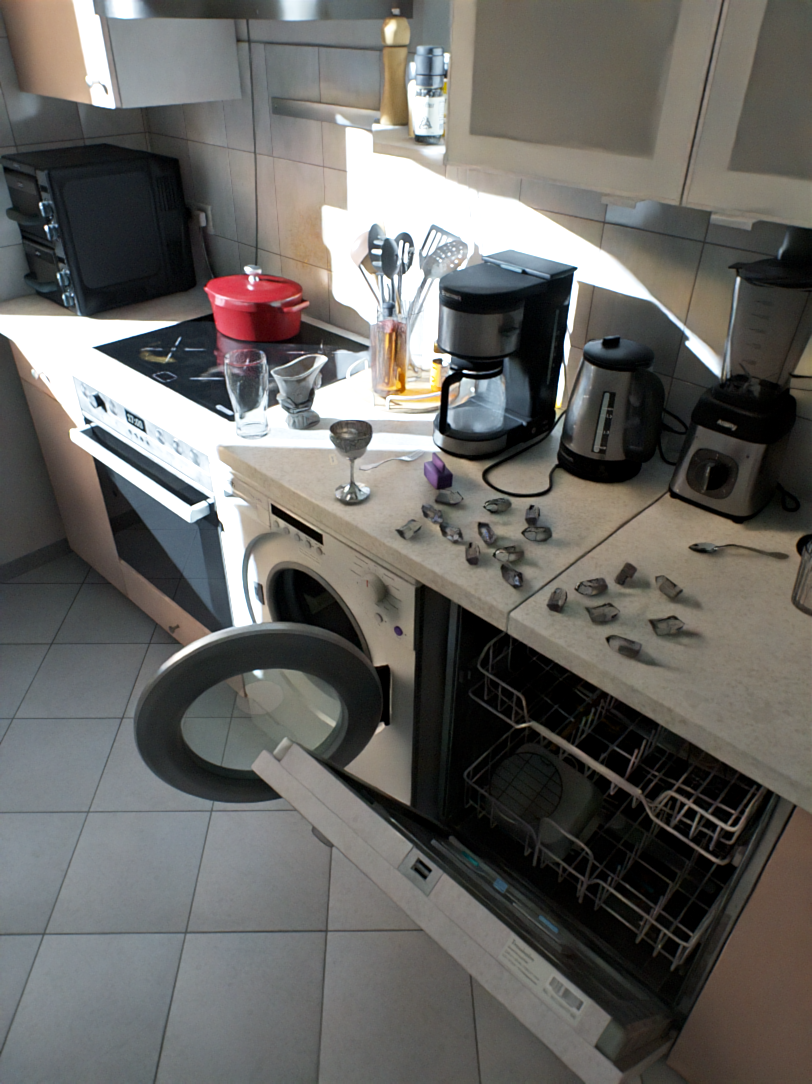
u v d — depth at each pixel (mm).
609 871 1600
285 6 1354
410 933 1630
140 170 2040
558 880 1513
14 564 2589
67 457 2226
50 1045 1448
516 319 1338
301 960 1581
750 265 1165
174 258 2215
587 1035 806
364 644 1495
